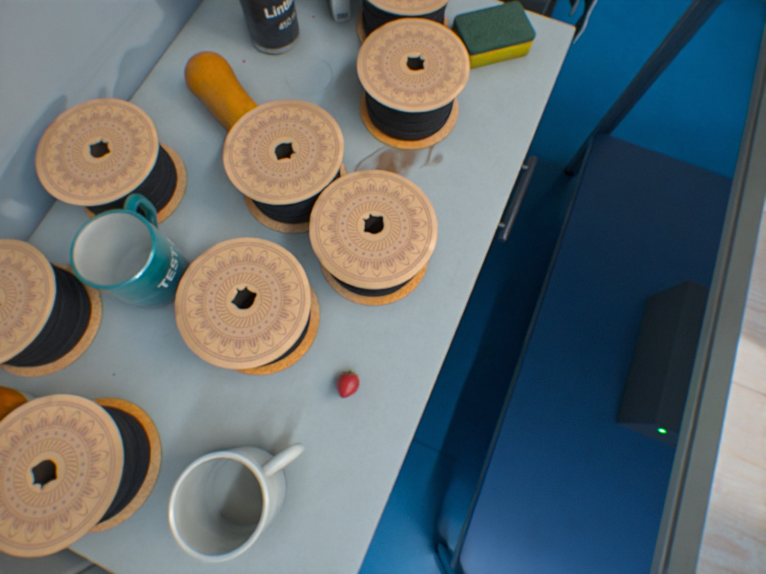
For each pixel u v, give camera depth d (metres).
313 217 0.439
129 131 0.467
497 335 1.253
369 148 0.550
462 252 0.512
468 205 0.530
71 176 0.452
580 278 1.063
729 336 0.378
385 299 0.493
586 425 0.966
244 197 0.527
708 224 1.108
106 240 0.449
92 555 0.420
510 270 1.309
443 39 0.505
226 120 0.516
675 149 1.436
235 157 0.460
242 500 0.429
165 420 0.456
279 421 0.457
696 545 0.325
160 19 0.570
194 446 0.449
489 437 1.175
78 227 0.516
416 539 1.103
